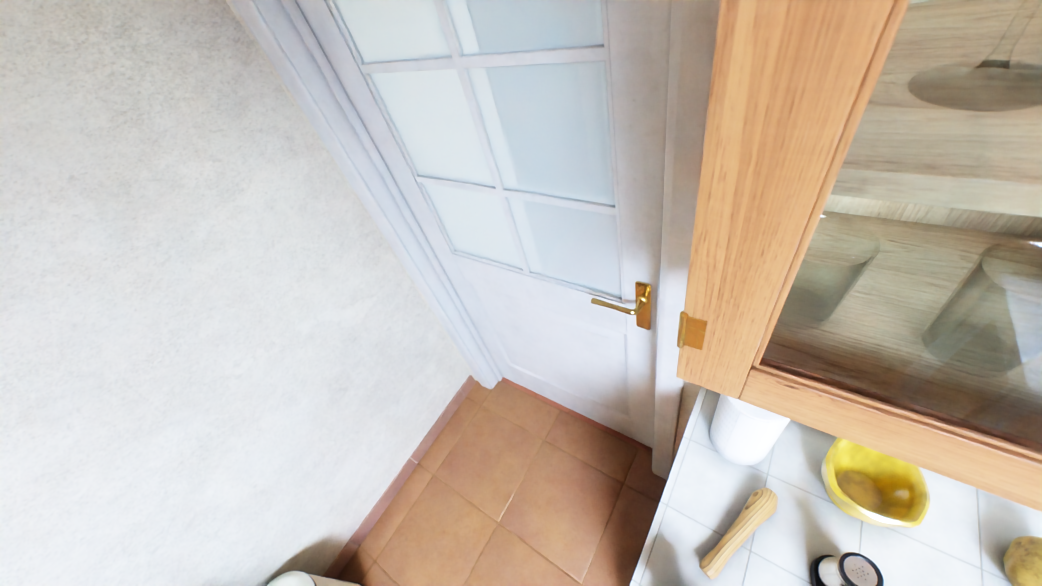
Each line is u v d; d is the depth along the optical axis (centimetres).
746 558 68.7
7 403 75.7
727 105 19.3
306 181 111.3
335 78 97.5
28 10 66.0
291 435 128.9
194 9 82.8
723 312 29.9
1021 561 57.1
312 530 147.0
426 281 145.5
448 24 70.2
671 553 71.7
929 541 64.6
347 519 160.7
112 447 90.9
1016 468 25.7
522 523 160.6
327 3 82.6
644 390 132.1
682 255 67.0
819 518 70.0
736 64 17.9
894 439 29.9
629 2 52.2
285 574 132.5
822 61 16.2
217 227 96.5
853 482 70.9
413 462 185.8
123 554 98.4
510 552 154.6
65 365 80.9
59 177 73.6
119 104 77.5
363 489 163.8
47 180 72.5
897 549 64.8
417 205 123.9
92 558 93.3
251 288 106.7
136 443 94.5
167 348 94.6
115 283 83.9
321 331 127.9
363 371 147.0
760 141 19.7
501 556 154.4
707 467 79.8
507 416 194.9
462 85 78.7
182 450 103.2
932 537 64.8
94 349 83.9
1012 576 57.3
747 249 24.7
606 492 161.0
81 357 82.6
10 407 76.2
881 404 28.6
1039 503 26.8
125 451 93.1
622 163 71.1
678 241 65.3
